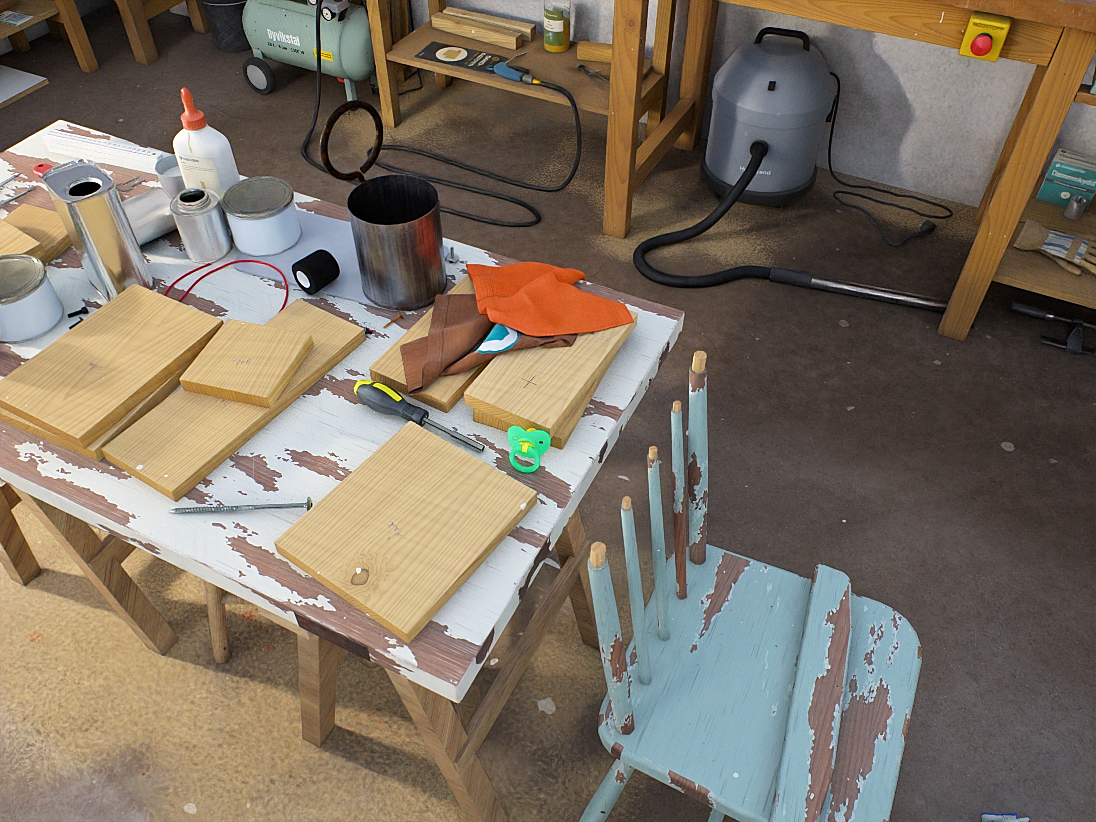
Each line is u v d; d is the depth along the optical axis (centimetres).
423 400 112.4
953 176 272.2
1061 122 187.8
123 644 171.7
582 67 282.0
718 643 122.9
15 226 135.3
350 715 162.0
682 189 281.3
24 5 319.2
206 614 176.2
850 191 280.8
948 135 265.0
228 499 102.1
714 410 215.1
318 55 287.5
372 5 277.4
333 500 99.5
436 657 88.6
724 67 255.7
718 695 117.7
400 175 122.6
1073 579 182.6
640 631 109.7
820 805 105.6
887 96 265.9
